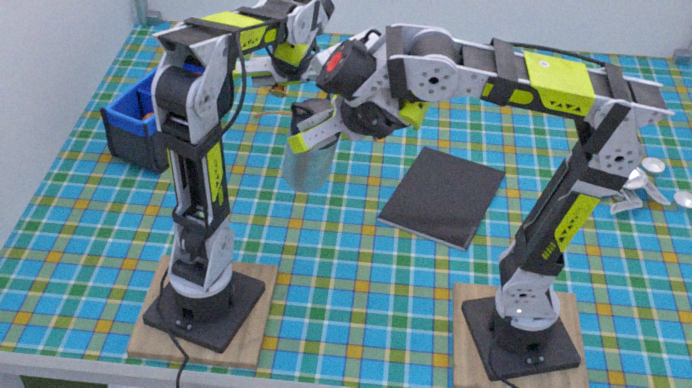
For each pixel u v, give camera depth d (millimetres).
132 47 1807
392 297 1267
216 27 962
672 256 1348
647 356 1190
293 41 1138
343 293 1271
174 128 985
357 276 1299
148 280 1283
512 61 866
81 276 1286
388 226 1388
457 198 1431
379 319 1233
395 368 1165
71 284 1273
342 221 1395
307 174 1149
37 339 1190
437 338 1207
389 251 1342
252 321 1203
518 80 845
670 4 1731
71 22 1525
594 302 1267
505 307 1096
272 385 1157
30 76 1376
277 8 1127
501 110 1654
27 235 1353
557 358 1145
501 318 1126
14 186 1353
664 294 1283
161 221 1385
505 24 1808
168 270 1148
